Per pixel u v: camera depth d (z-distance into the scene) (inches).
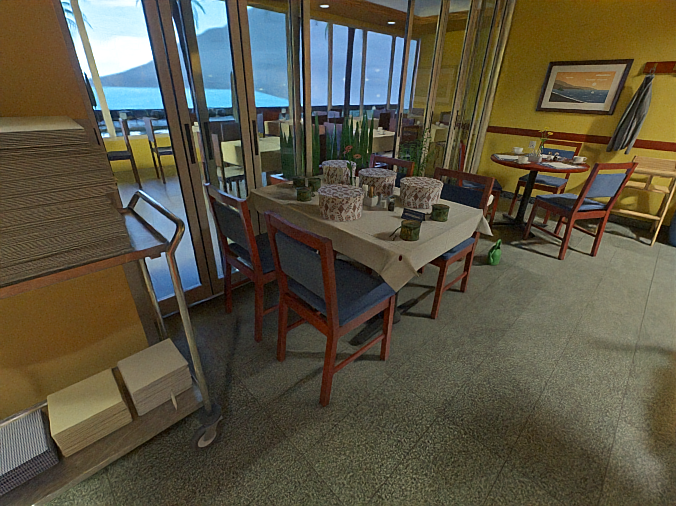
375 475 49.16
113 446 43.33
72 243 30.40
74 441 41.87
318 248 45.59
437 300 80.84
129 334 57.02
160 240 38.93
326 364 56.10
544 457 52.18
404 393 62.59
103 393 45.56
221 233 73.84
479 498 46.69
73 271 31.43
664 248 125.40
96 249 32.54
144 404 47.20
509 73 161.39
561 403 61.38
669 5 118.53
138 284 54.97
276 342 74.30
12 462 38.33
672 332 80.67
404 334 77.74
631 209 143.81
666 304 91.52
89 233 31.22
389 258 52.48
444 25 119.76
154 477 48.20
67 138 27.65
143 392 46.27
